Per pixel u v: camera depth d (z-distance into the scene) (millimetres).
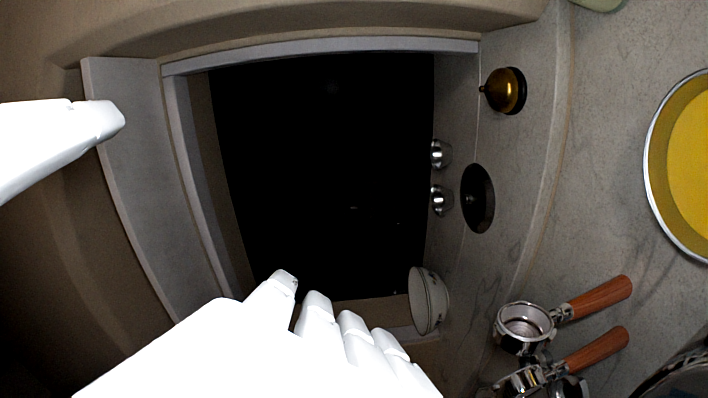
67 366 557
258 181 4561
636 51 173
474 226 545
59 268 362
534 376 183
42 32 196
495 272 476
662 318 151
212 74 3507
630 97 199
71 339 470
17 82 214
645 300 181
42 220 316
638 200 204
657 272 170
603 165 258
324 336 73
